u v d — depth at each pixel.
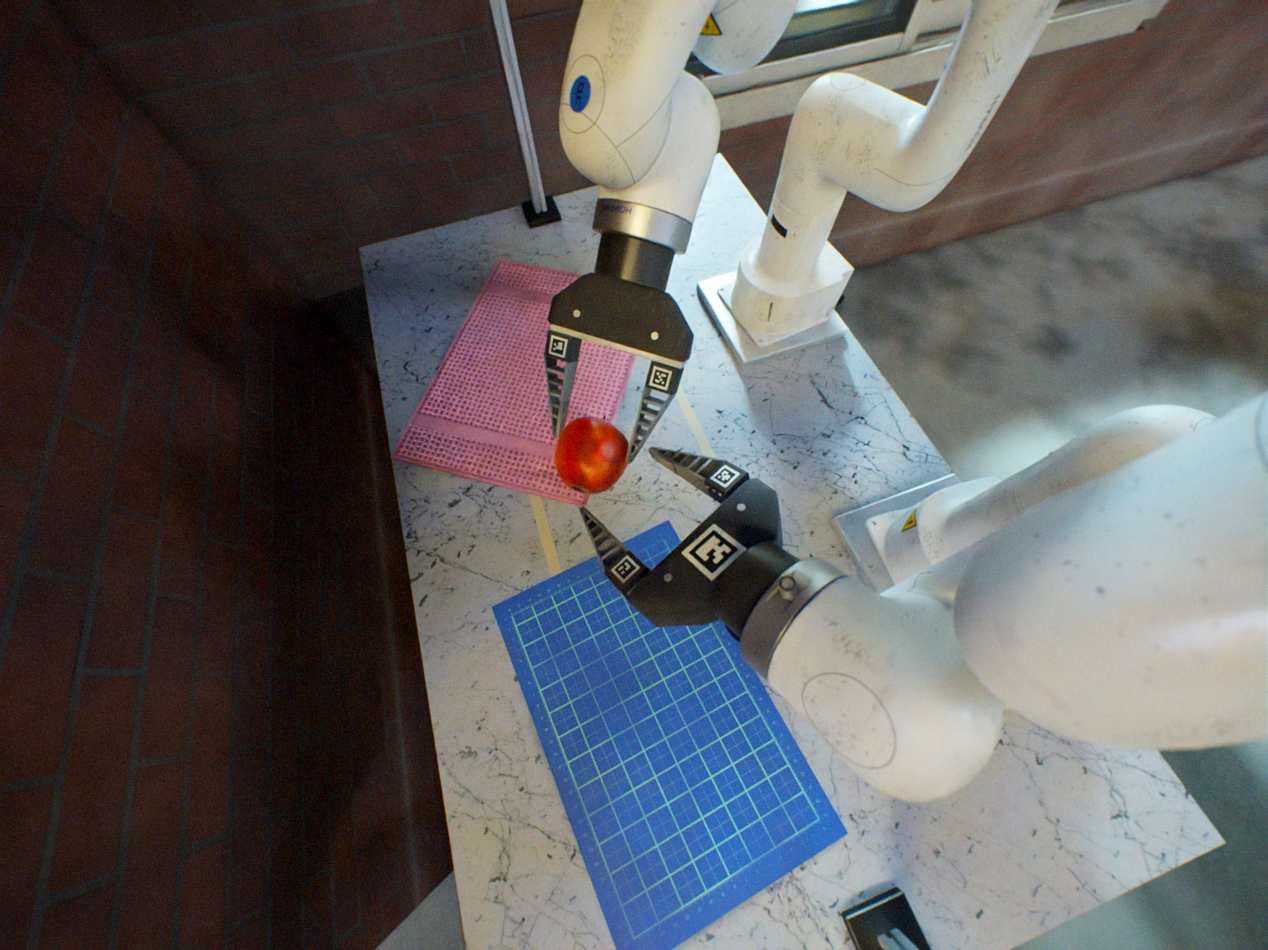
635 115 0.264
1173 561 0.120
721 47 0.283
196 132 0.873
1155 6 1.255
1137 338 1.642
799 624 0.227
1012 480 0.380
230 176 0.948
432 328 0.715
